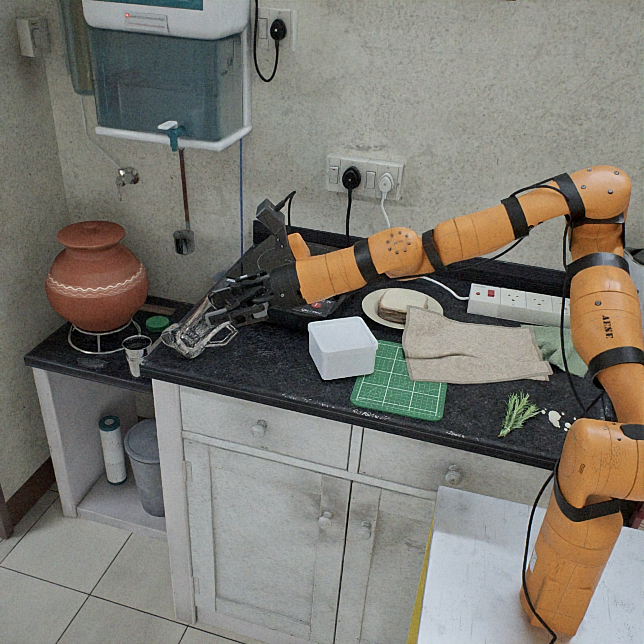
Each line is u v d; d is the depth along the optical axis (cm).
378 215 168.1
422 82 149.2
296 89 158.1
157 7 136.3
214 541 155.9
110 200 189.3
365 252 102.2
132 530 199.1
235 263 170.4
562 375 134.1
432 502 129.0
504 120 148.2
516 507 111.0
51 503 208.2
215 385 126.3
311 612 158.7
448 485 125.6
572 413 123.4
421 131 154.6
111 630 172.2
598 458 76.3
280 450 133.8
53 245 191.9
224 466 140.9
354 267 102.9
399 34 145.6
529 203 99.4
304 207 172.9
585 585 86.2
